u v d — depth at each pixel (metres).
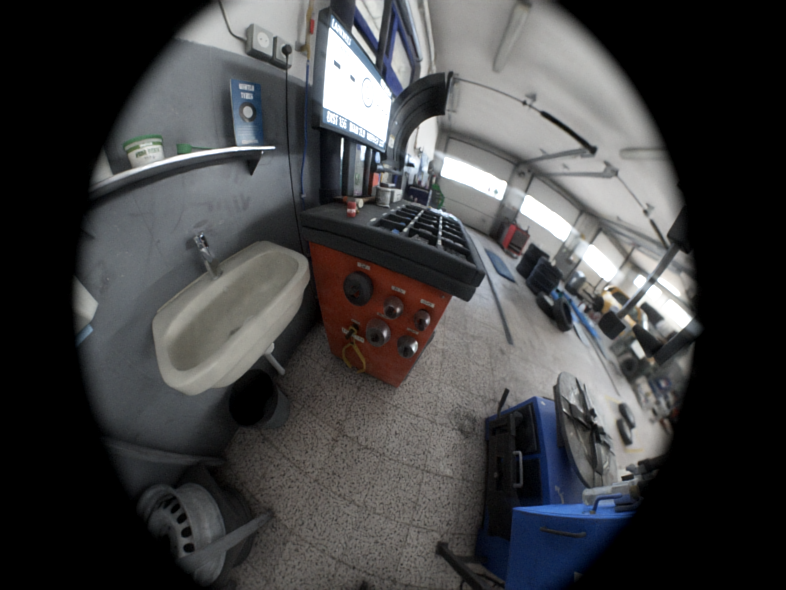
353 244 0.421
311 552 0.261
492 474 0.450
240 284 0.423
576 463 0.189
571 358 1.378
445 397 0.983
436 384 1.051
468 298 0.373
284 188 0.556
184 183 0.179
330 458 0.626
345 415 0.817
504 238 4.687
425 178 4.710
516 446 0.488
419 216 0.618
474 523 0.395
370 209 0.534
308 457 0.600
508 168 3.944
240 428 0.567
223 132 0.214
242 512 0.256
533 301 2.370
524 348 1.422
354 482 0.561
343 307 0.665
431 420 0.861
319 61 0.158
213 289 0.323
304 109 0.423
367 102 0.363
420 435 0.788
